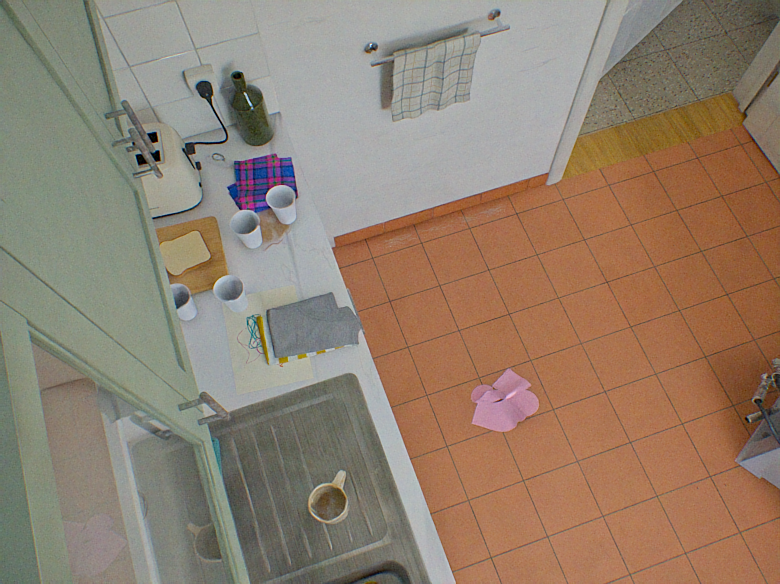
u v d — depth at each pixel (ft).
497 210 9.445
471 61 6.360
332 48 5.973
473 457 8.184
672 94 10.165
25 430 1.621
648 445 8.226
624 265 9.121
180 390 3.314
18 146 2.329
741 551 7.772
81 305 2.318
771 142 9.516
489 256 9.182
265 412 5.371
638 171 9.668
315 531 5.056
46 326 1.959
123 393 2.499
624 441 8.246
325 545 5.019
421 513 5.087
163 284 3.785
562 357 8.646
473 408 8.407
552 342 8.721
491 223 9.369
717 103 10.083
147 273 3.614
